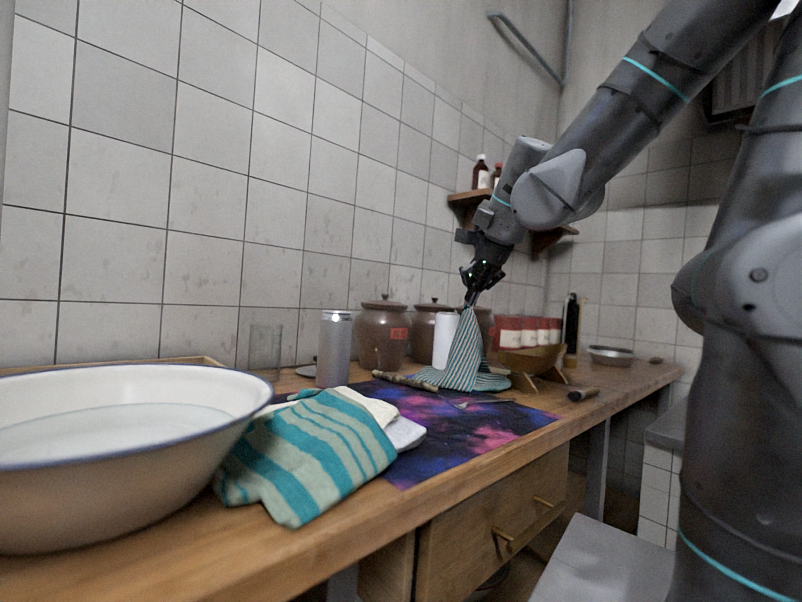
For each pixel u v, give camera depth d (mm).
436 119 1235
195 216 746
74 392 402
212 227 769
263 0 815
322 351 712
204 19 736
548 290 1886
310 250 933
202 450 281
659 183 1553
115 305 664
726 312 308
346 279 1016
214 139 762
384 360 913
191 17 720
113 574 241
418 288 1221
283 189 873
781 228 276
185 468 277
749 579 290
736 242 318
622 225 1649
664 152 1545
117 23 643
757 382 292
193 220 744
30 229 583
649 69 434
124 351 677
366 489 368
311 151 918
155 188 696
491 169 1482
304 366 923
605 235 1699
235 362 818
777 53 377
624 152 487
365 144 1034
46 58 584
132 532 281
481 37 1397
